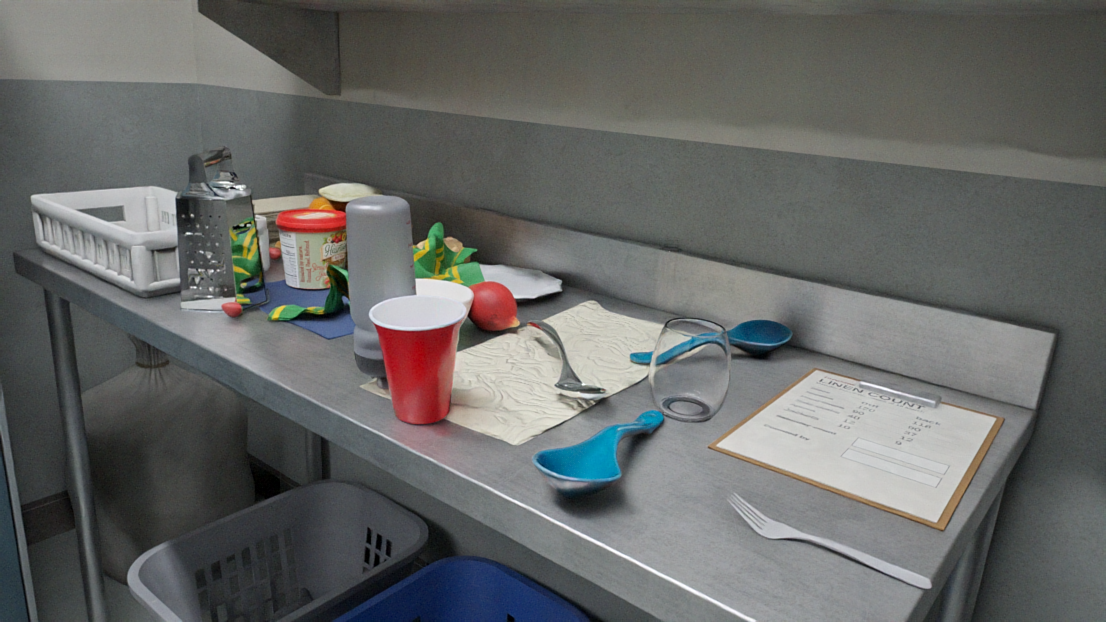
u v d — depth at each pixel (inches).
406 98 62.88
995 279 38.74
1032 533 39.94
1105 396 36.82
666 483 29.35
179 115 81.95
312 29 65.02
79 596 73.59
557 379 38.28
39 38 71.00
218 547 65.26
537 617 59.10
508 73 55.72
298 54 64.56
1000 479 32.67
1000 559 41.16
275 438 86.78
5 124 70.52
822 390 38.52
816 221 43.79
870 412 36.27
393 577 62.99
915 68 39.17
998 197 37.98
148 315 44.27
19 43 69.95
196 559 63.89
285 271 50.65
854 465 31.19
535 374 38.75
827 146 42.62
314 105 70.66
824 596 23.48
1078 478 38.18
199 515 73.75
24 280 74.50
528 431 32.65
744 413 35.81
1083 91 35.12
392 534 69.02
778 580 24.09
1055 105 35.86
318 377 37.14
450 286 44.22
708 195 47.67
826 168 42.88
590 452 29.51
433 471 30.17
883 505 28.47
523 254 56.84
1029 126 36.64
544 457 28.44
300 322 44.33
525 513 27.34
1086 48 34.76
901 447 32.97
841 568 24.86
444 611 62.07
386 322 33.24
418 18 60.30
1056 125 35.98
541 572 63.65
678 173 48.67
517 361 40.30
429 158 62.55
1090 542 38.40
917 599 23.62
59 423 79.89
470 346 42.25
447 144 60.96
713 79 46.02
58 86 72.98
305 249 49.24
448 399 33.23
